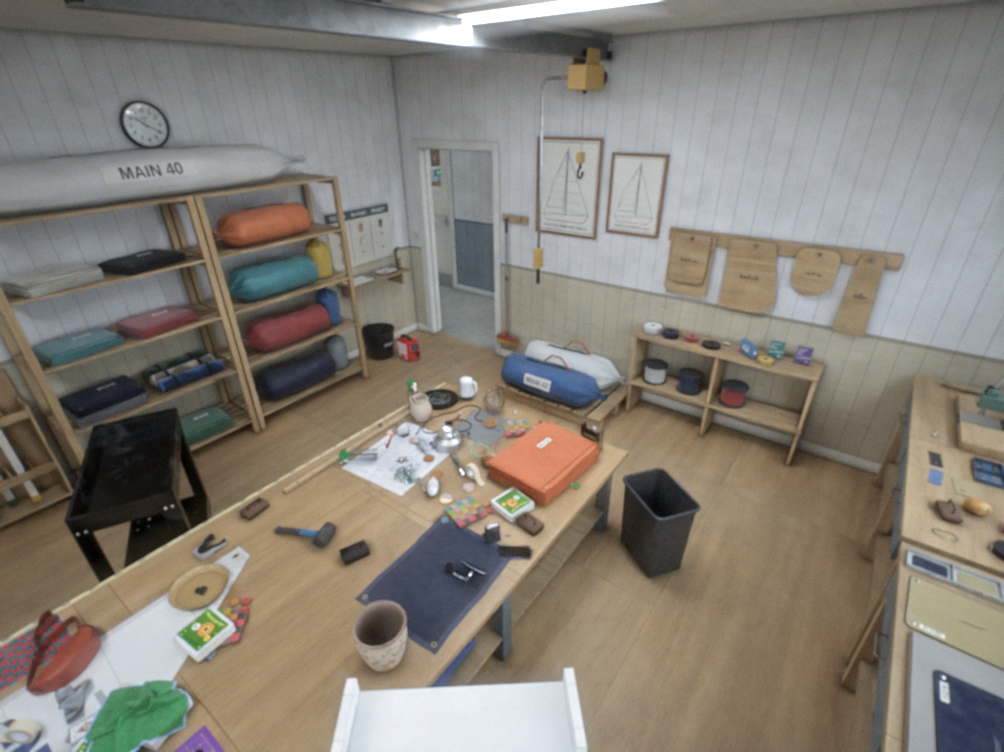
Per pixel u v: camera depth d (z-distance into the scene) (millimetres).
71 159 3048
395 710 1279
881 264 3249
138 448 2899
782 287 3693
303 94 4398
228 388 4551
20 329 2956
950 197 2970
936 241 3084
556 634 2693
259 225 3923
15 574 3096
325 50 4398
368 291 5579
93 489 2592
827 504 3519
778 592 2900
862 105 3044
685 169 3776
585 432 3083
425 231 5642
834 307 3544
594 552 3177
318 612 2125
